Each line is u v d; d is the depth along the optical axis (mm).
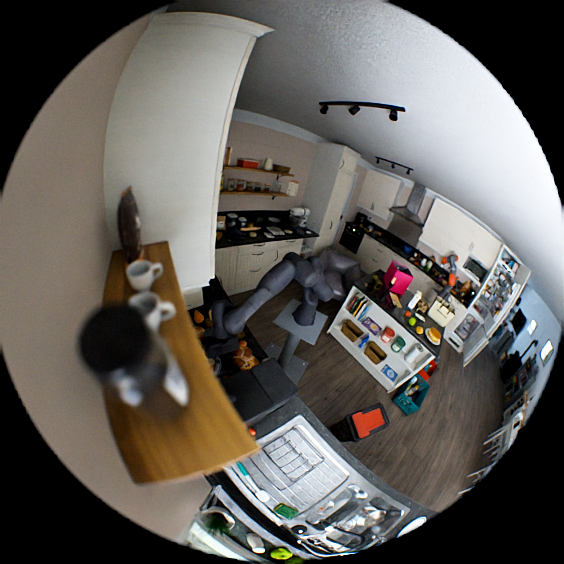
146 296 262
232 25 136
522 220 455
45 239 74
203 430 161
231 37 184
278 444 603
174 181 431
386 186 3464
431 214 2779
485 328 1674
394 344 1678
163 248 476
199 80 268
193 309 1166
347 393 1704
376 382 1847
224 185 2193
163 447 119
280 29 224
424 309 1714
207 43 174
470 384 1615
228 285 2456
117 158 280
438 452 768
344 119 1306
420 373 1742
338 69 485
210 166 470
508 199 508
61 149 61
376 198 3758
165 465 97
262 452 555
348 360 2108
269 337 2213
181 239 551
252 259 2450
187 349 258
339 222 4241
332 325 2356
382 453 1022
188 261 613
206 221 573
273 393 557
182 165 417
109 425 100
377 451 1055
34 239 51
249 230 2464
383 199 3620
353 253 4402
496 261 1581
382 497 257
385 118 900
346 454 559
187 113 325
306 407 796
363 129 1398
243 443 160
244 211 2601
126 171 320
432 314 1668
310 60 460
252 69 627
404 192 3426
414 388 1637
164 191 429
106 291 286
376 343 2021
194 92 290
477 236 1992
